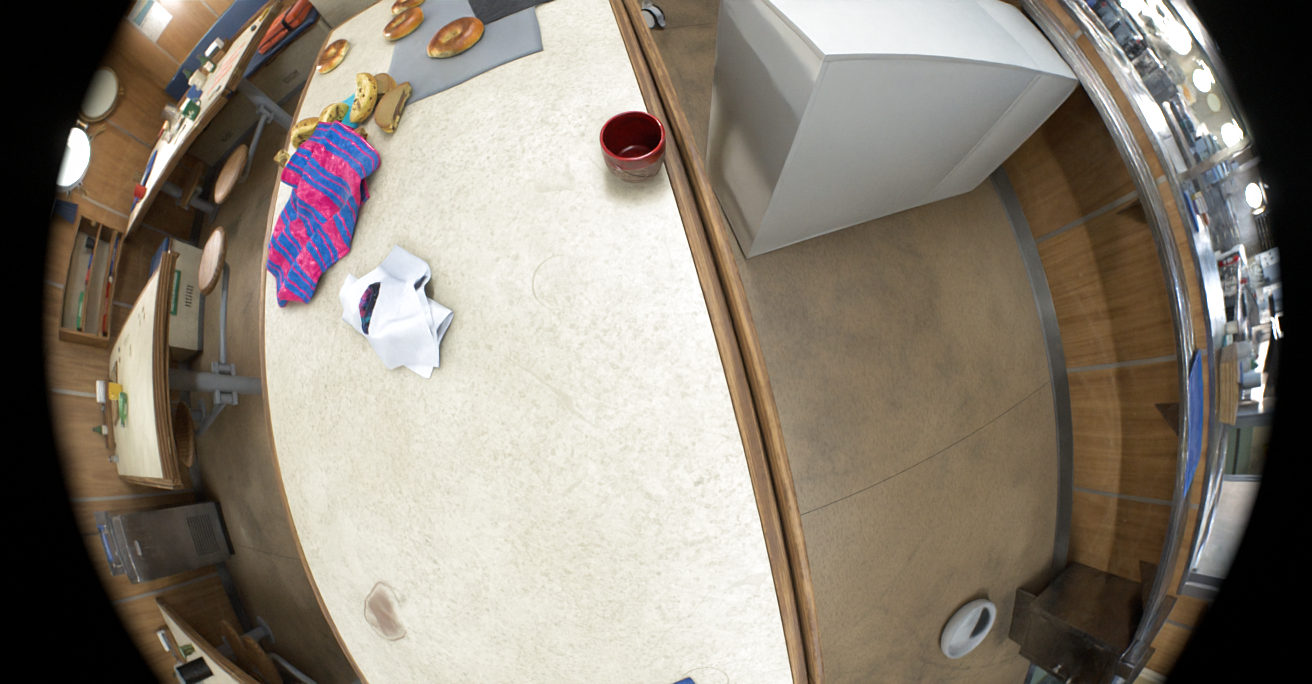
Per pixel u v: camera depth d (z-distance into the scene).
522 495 0.364
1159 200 0.375
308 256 0.373
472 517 0.359
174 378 0.512
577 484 0.366
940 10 0.474
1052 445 1.045
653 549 0.354
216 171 1.382
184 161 1.000
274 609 0.896
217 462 1.035
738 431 0.374
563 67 0.452
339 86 0.475
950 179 1.011
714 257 0.408
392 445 0.371
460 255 0.407
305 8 0.960
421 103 0.451
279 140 1.358
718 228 0.372
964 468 1.054
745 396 0.380
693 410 0.378
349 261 0.410
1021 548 0.970
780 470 0.335
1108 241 0.686
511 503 0.362
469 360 0.387
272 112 1.052
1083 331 0.887
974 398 1.096
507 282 0.401
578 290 0.399
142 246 0.695
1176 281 0.333
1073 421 0.953
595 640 0.333
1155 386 0.498
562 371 0.385
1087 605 0.500
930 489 1.048
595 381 0.383
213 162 1.305
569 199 0.416
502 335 0.392
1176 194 0.307
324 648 0.884
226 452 1.050
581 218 0.412
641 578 0.348
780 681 0.317
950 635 0.845
